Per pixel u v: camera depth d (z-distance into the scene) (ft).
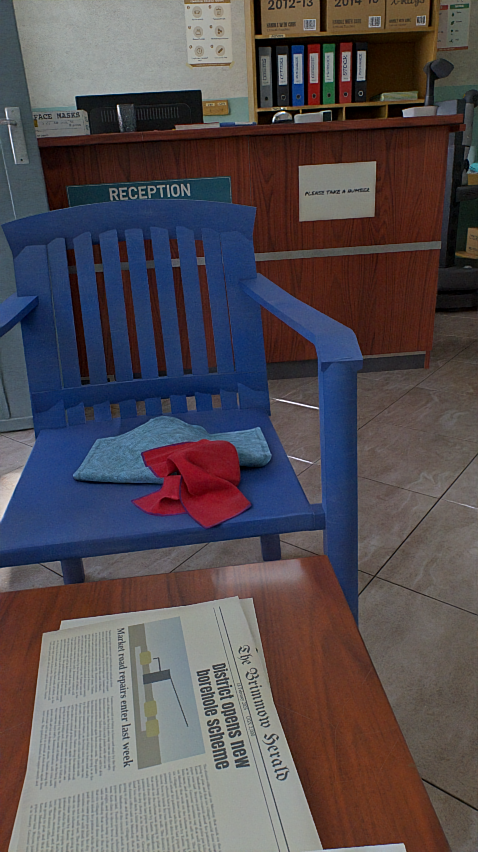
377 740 1.555
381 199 7.616
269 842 1.304
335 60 12.537
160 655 1.825
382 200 7.622
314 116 7.215
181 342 8.161
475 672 3.564
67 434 3.636
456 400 7.507
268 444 3.350
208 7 12.526
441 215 7.756
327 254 7.828
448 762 3.046
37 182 6.326
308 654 1.839
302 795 1.397
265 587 2.142
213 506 2.754
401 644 3.801
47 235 3.503
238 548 4.852
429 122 7.028
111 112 7.703
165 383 3.787
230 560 4.710
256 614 2.016
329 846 1.321
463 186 11.201
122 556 4.839
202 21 12.617
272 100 13.095
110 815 1.378
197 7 12.511
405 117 6.989
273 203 7.531
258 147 7.257
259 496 2.830
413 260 7.963
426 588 4.280
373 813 1.382
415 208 7.695
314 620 1.974
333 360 2.406
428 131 7.338
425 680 3.530
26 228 3.458
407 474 5.829
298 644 1.880
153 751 1.524
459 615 4.011
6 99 5.979
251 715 1.608
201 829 1.338
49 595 2.167
